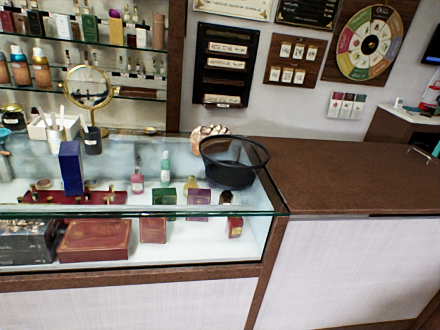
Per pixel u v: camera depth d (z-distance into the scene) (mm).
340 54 2045
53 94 1883
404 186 1044
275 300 1073
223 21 1836
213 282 910
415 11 2005
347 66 2103
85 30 1532
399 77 2275
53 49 1748
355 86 2248
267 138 1277
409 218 964
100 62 1832
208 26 1822
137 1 1694
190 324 1013
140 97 1753
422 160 1300
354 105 2300
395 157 1287
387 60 2134
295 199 867
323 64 2106
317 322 1220
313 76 2125
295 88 2167
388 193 980
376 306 1238
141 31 1587
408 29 2080
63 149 698
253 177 846
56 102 1913
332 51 2051
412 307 1304
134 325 957
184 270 855
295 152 1182
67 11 1660
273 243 855
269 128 2311
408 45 2146
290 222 863
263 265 902
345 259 1014
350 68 2115
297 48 1980
